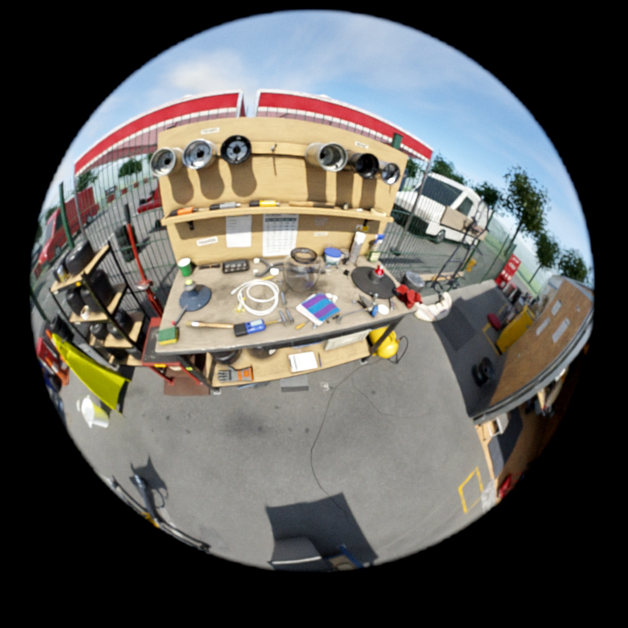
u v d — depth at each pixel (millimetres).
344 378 1447
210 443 817
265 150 636
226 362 1112
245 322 743
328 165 696
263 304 837
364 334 1493
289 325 773
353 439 1033
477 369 1445
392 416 1187
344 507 543
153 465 421
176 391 1021
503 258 3308
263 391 1254
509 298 3580
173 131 383
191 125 408
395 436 1040
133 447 431
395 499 542
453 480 509
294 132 616
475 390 1317
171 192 606
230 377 1080
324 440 1017
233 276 949
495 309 2795
